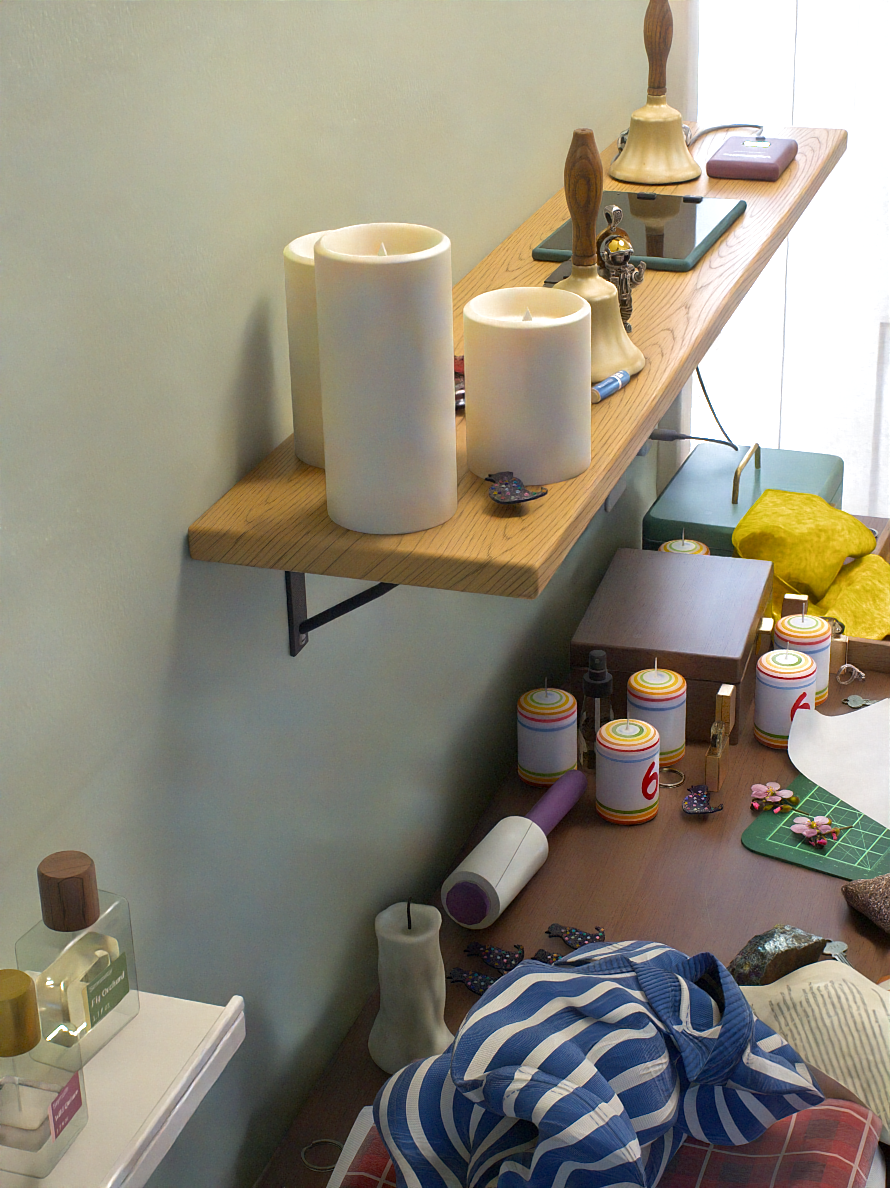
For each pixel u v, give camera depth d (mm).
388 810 1651
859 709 1944
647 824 1775
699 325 1544
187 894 1304
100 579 1146
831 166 2005
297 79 1322
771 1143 1316
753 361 3394
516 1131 1187
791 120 3209
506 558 1185
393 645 1618
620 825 1774
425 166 1564
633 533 2343
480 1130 1192
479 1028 1206
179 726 1265
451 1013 1547
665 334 1528
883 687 1981
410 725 1679
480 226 1704
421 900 1759
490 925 1647
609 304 1434
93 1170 965
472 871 1612
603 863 1723
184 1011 1072
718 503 2161
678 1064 1280
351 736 1552
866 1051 1426
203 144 1205
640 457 2334
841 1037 1443
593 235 1425
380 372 1179
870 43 3091
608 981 1238
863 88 3121
